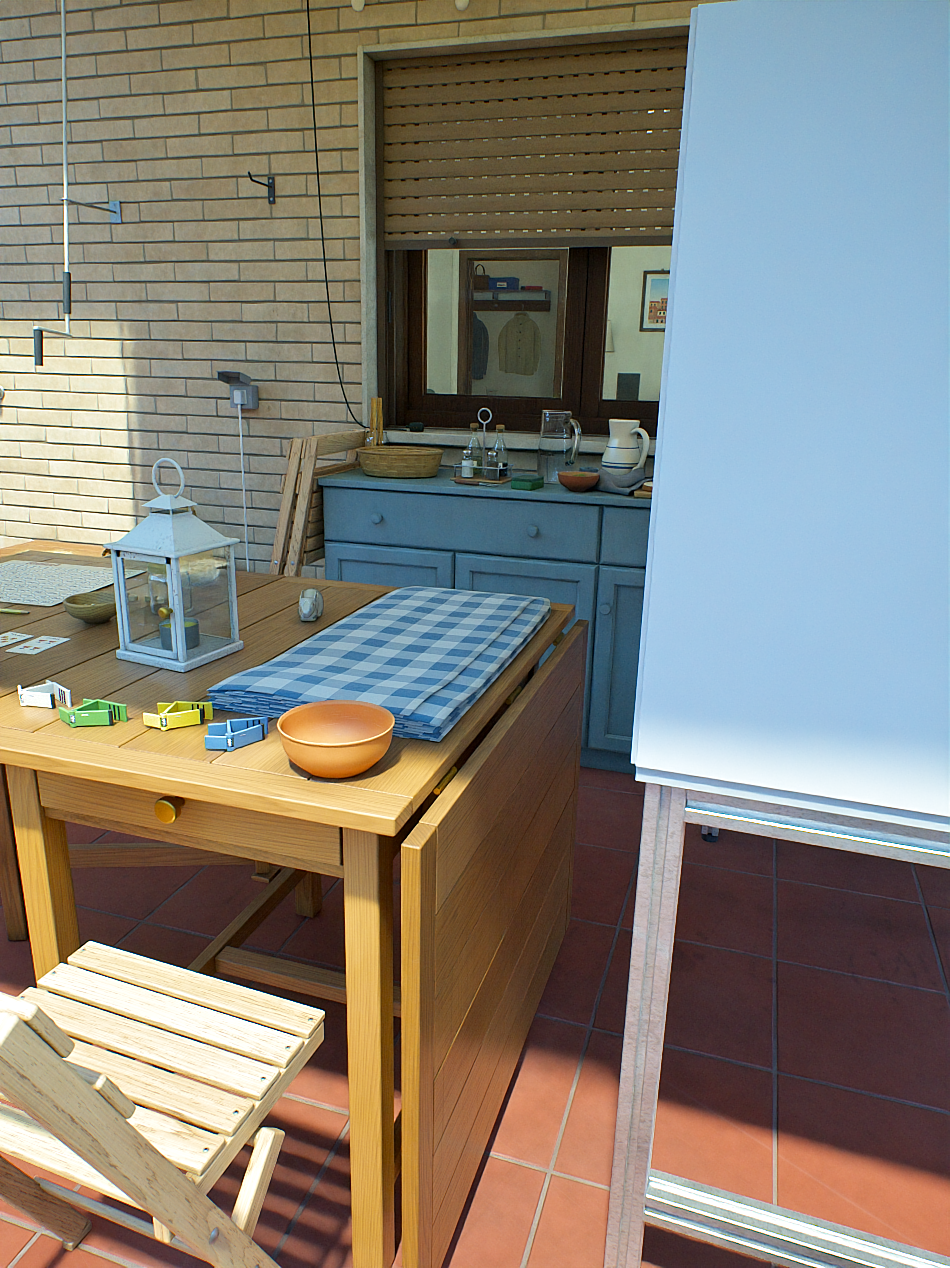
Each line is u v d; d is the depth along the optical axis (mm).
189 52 2919
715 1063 1601
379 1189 1151
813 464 793
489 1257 1245
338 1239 1265
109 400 3373
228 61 2889
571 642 1581
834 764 858
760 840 2361
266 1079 942
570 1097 1521
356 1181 1160
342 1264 1231
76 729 1100
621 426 2595
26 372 3457
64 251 3259
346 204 2897
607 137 2683
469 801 1058
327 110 2835
